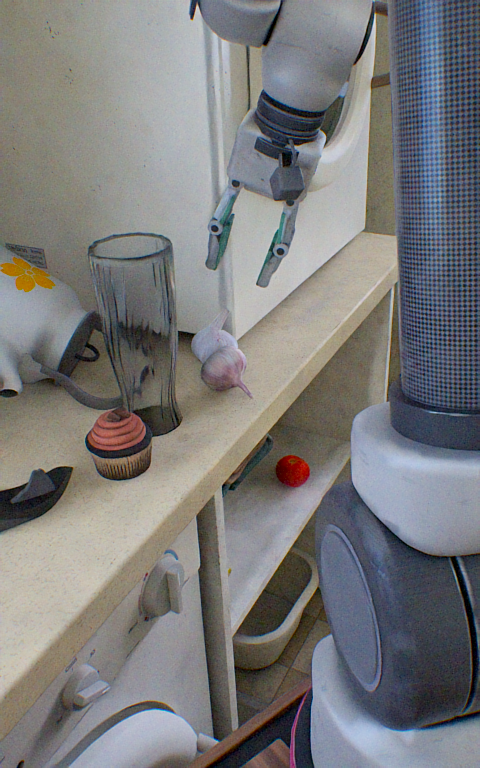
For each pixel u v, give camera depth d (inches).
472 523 12.02
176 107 31.59
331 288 43.39
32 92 34.73
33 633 21.46
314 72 24.49
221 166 31.92
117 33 31.24
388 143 76.90
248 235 35.03
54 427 31.19
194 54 30.08
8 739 23.09
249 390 33.29
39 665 20.82
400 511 12.62
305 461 54.64
